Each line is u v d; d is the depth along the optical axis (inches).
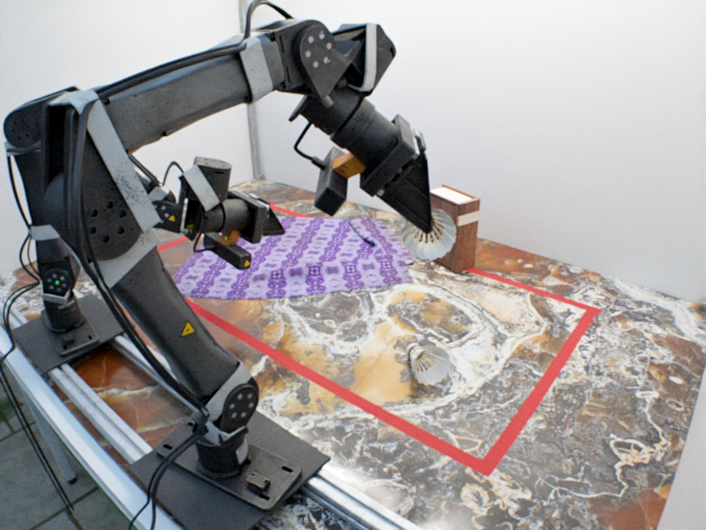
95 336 33.36
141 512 23.29
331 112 20.93
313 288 42.32
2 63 39.58
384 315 38.70
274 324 37.86
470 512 23.28
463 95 45.59
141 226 15.54
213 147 61.87
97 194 14.15
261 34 17.28
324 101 19.71
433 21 44.32
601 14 35.07
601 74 37.07
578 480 24.49
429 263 45.97
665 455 25.31
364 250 48.39
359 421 29.01
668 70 33.61
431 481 25.07
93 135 13.29
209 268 45.76
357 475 25.55
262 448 25.37
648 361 32.69
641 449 25.91
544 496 23.80
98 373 32.70
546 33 38.48
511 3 39.20
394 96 50.36
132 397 30.69
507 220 47.87
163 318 18.02
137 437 26.12
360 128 21.26
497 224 48.73
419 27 45.46
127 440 26.16
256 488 22.59
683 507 16.63
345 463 26.27
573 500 23.41
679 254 38.41
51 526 50.83
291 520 23.12
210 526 21.14
